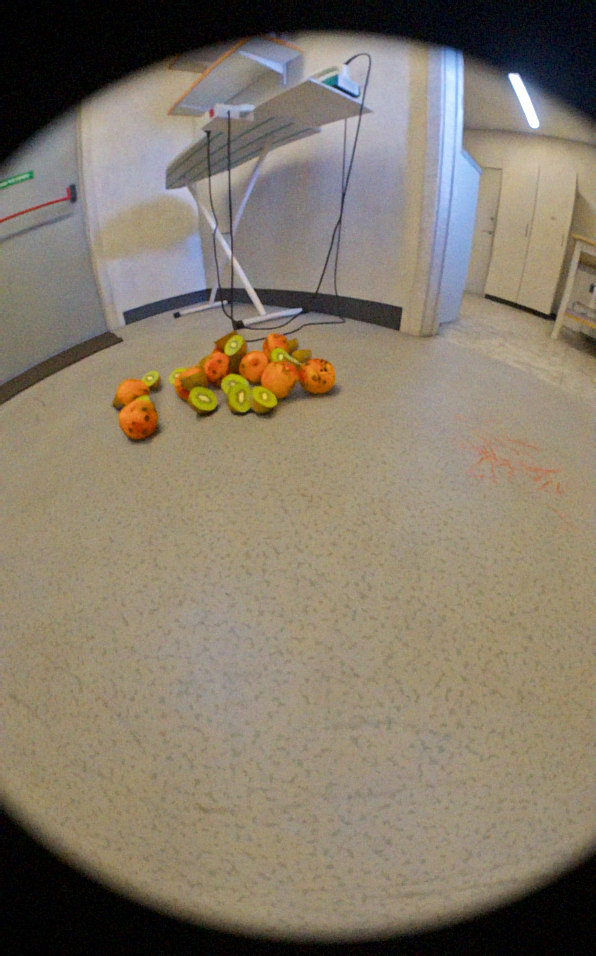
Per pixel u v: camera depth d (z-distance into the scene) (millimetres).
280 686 212
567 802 97
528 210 1790
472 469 419
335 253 972
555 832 77
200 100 521
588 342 1932
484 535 329
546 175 1337
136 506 355
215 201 1158
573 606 247
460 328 1175
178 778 141
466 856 87
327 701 204
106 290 1223
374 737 180
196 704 193
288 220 991
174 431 487
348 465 419
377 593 279
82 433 500
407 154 523
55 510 342
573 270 1105
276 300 1358
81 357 972
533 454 456
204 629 246
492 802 121
